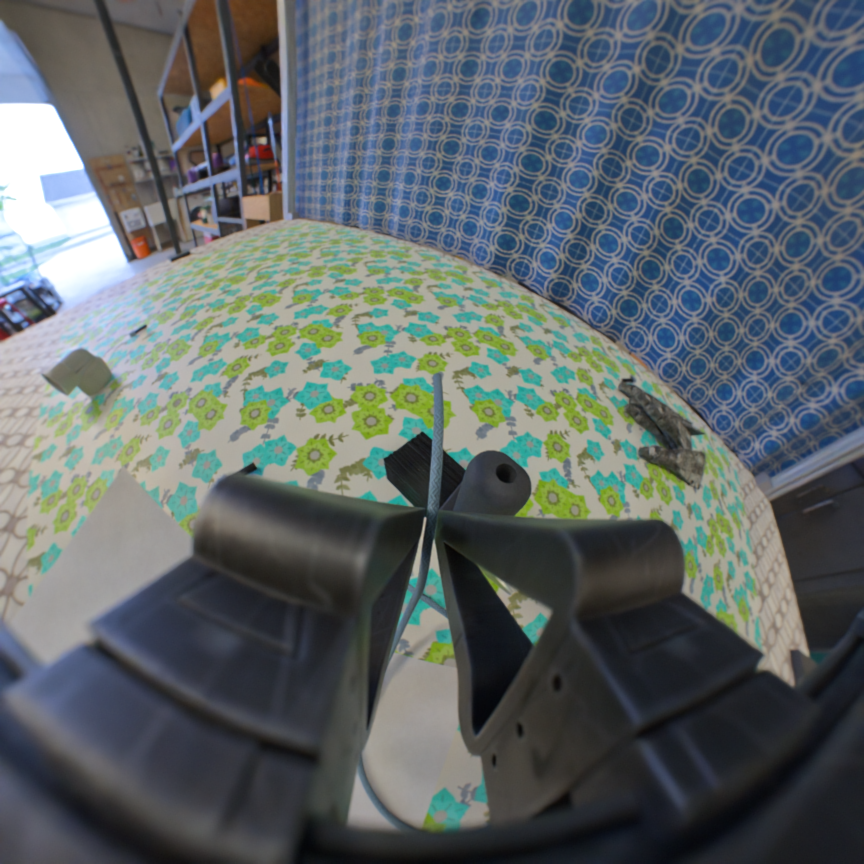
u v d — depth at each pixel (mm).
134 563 85
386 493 161
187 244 2600
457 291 350
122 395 151
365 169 419
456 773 61
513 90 187
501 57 153
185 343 208
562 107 178
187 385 177
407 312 289
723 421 291
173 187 2065
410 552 70
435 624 118
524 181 297
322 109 324
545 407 234
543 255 380
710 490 215
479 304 335
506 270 440
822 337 116
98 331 196
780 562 157
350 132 351
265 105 604
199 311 247
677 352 306
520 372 258
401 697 88
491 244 410
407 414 200
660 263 259
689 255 217
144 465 125
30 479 73
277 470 154
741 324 205
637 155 175
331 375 211
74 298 1385
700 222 178
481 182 340
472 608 52
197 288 287
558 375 270
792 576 325
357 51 197
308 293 292
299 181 531
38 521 64
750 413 241
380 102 274
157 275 327
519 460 193
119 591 71
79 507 85
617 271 311
